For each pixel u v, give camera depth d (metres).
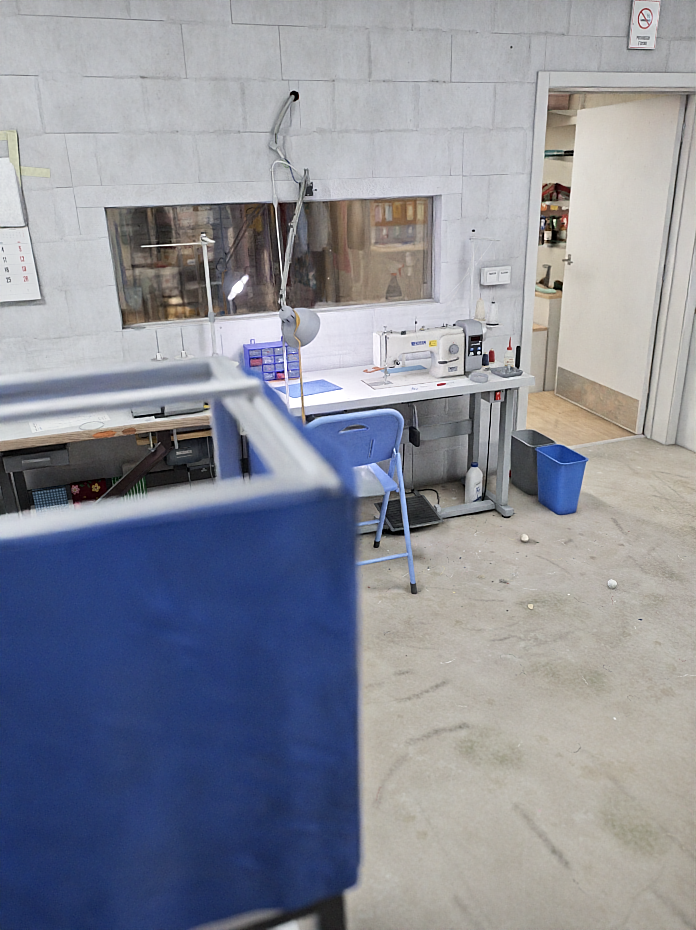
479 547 3.462
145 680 0.744
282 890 0.910
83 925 0.811
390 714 2.410
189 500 0.726
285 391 3.316
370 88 3.321
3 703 0.706
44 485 3.439
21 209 3.002
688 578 3.156
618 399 4.978
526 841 1.944
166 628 0.733
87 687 0.712
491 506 3.808
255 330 3.523
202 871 0.870
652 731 2.309
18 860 0.777
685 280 4.310
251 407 1.014
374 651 2.729
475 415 3.901
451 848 1.930
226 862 0.875
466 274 3.798
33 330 3.194
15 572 0.658
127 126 3.048
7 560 0.652
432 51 3.358
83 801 0.752
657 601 2.995
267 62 3.143
